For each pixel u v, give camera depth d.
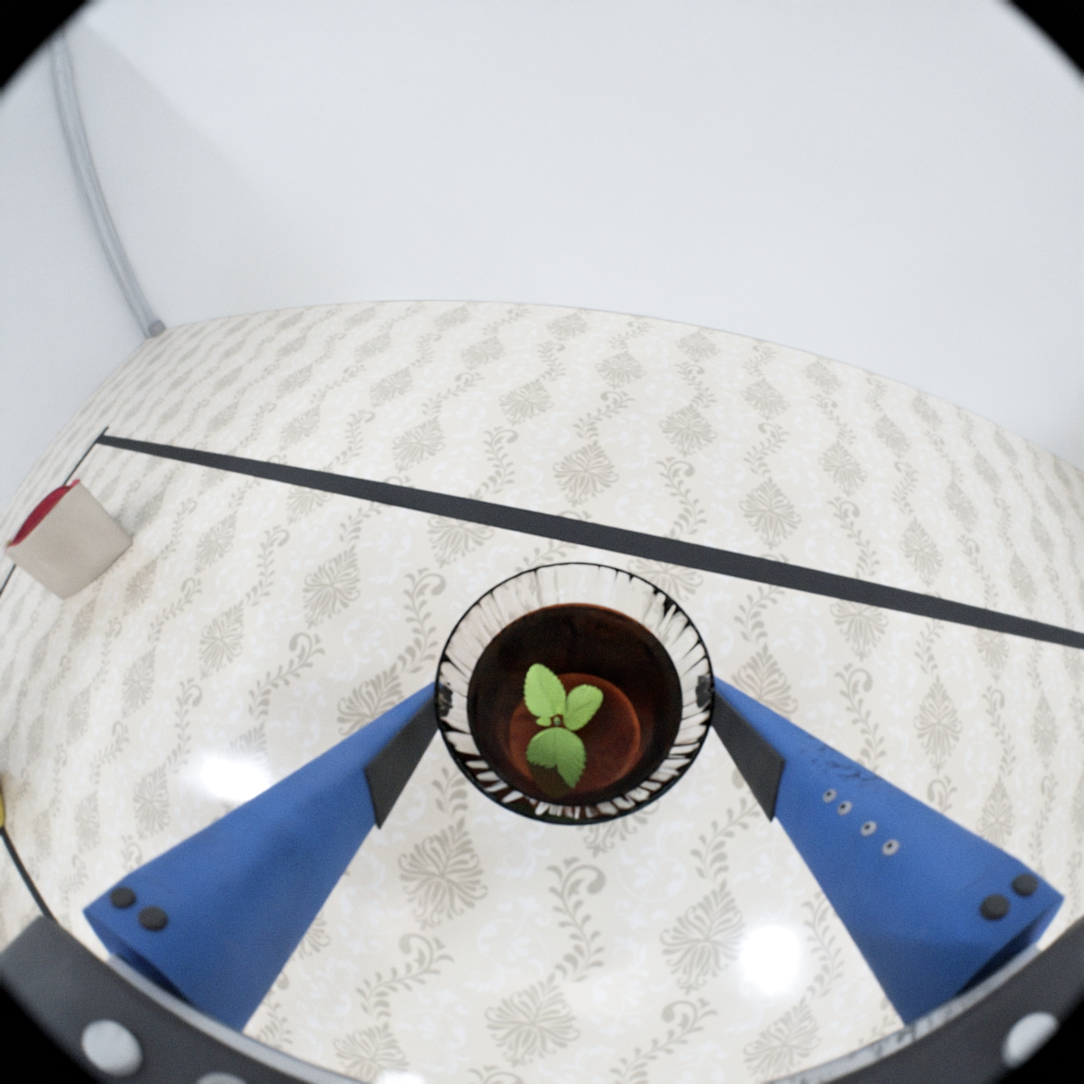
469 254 0.451
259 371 0.461
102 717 0.217
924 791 0.176
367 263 0.485
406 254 0.465
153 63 0.181
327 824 0.064
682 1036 0.119
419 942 0.158
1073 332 0.216
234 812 0.056
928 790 0.176
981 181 0.179
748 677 0.234
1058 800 0.135
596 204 0.369
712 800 0.197
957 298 0.288
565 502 0.312
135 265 0.521
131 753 0.205
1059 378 0.266
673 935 0.157
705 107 0.255
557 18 0.208
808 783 0.069
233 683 0.242
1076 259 0.158
